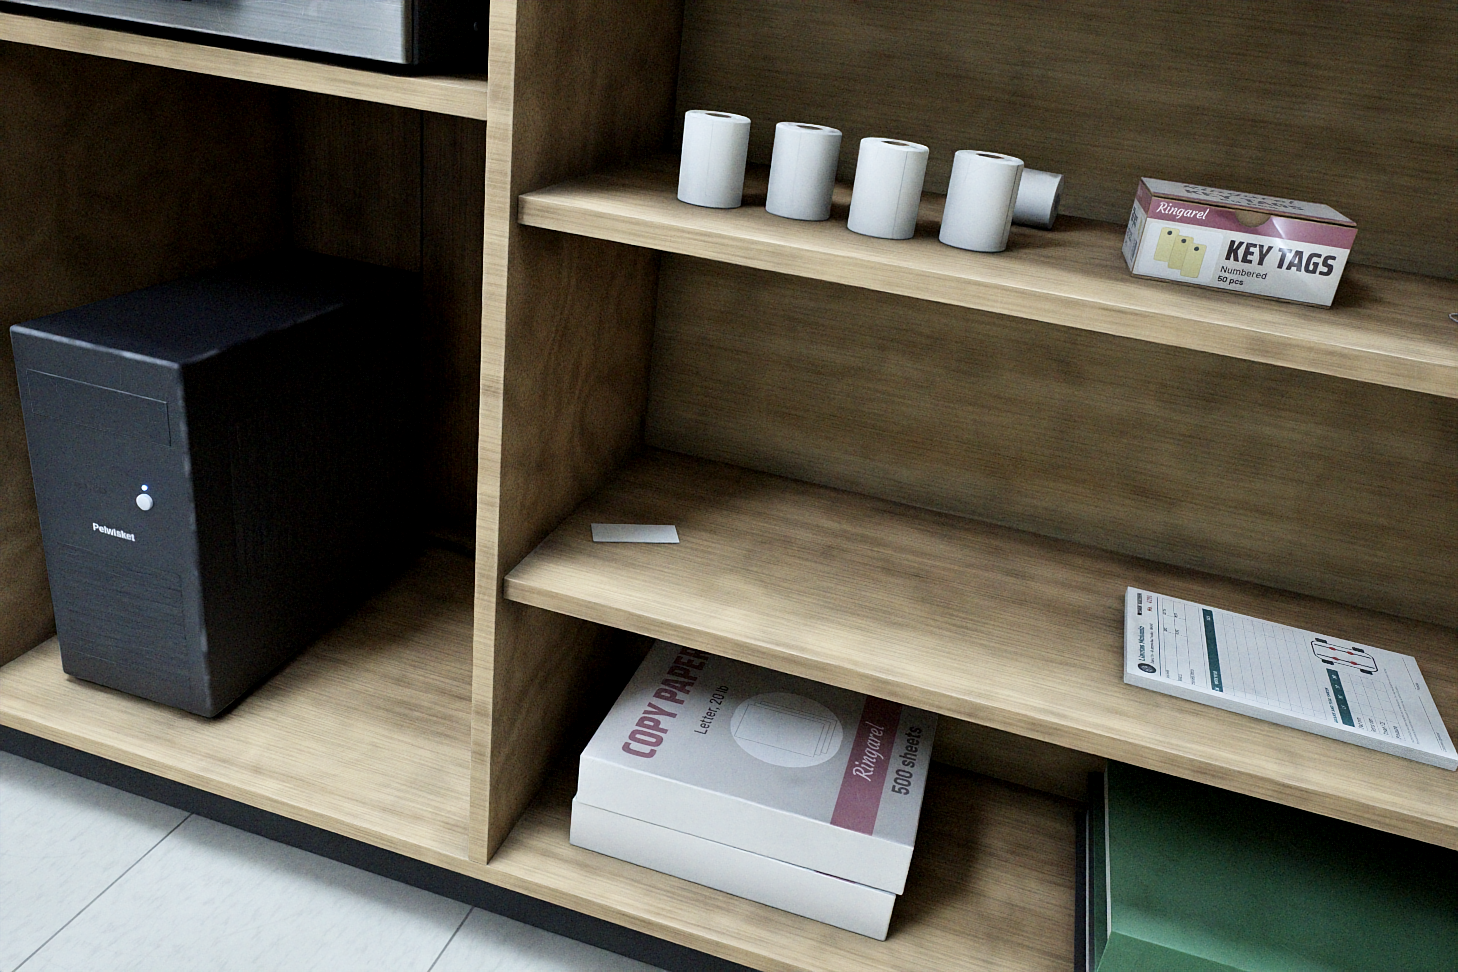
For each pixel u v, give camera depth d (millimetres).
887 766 958
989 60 879
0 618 1081
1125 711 767
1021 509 1009
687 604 827
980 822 1059
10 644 1100
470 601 1307
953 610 866
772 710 1012
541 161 736
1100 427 962
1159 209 690
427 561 1378
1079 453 975
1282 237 680
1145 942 812
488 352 751
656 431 1084
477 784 903
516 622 877
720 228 695
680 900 926
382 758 1041
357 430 1173
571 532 908
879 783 936
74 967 925
